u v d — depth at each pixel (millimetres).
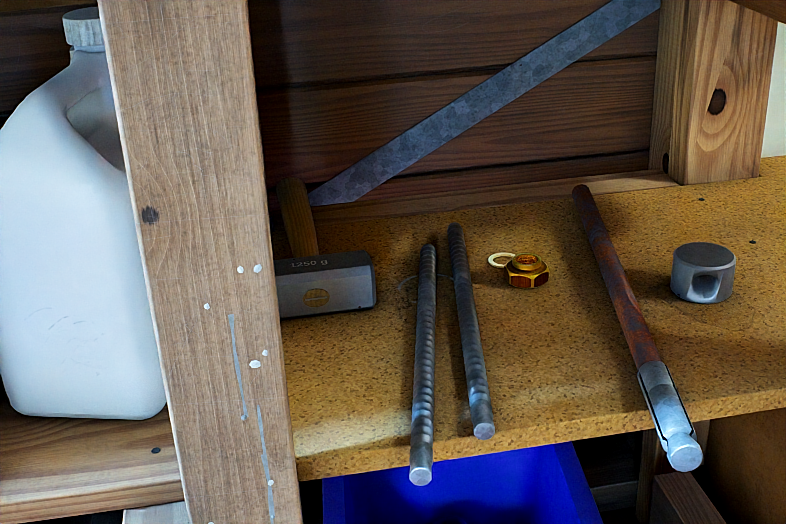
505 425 696
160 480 657
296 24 1080
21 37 1031
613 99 1189
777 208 1012
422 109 1150
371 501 1201
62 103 645
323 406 726
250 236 534
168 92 491
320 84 1125
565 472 1067
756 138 1071
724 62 1023
